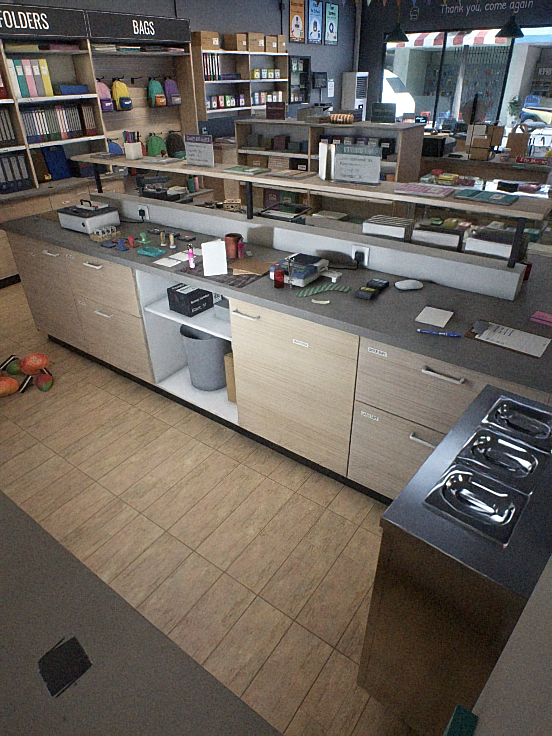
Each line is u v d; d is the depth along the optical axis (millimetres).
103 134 4882
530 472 1045
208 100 6040
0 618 774
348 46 8593
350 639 1597
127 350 2749
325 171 2164
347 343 1750
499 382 1458
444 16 7808
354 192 1954
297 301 1852
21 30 3937
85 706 661
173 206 2781
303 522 2028
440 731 1161
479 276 1858
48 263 2862
